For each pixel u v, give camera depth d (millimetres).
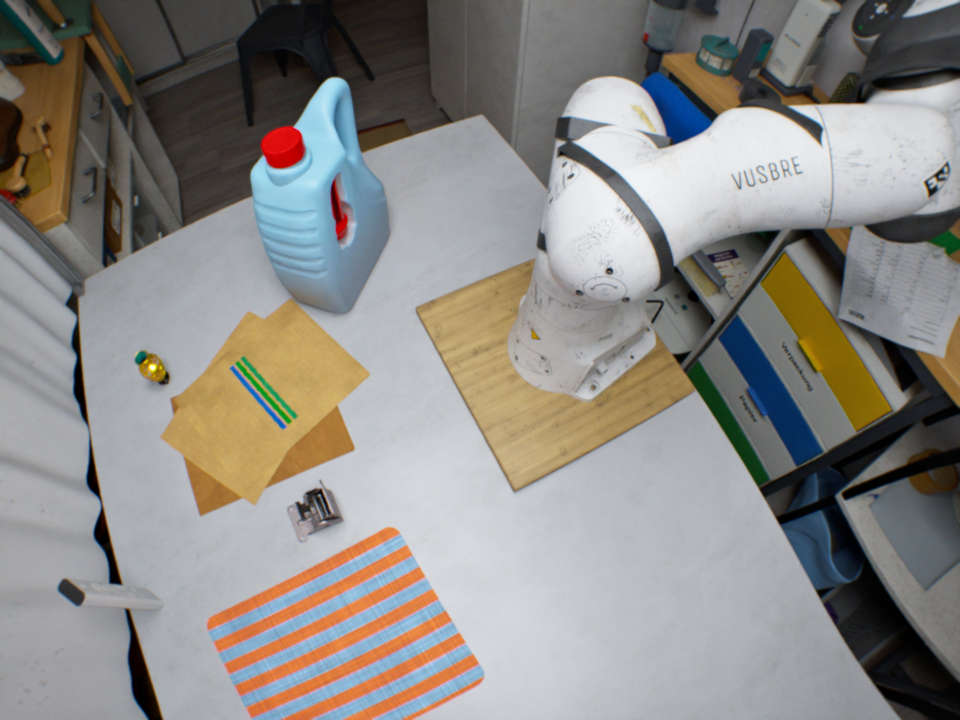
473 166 938
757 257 1297
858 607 1221
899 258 661
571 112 448
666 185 364
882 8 550
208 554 626
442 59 1788
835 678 542
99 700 475
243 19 2240
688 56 946
